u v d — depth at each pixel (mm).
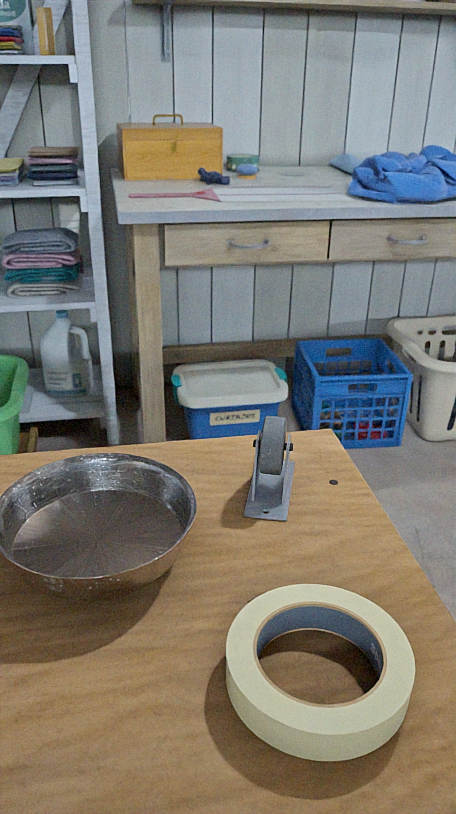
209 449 627
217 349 2526
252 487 549
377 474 2112
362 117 2282
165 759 346
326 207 1645
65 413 2178
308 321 2627
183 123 2090
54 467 525
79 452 619
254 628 398
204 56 2102
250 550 498
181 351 2502
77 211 2166
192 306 2508
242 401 2125
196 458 612
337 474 592
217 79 2141
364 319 2668
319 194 1800
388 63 2211
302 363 2331
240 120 2216
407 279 2616
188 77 2123
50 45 1761
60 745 352
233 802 326
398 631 397
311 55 2157
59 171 1920
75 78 1702
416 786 334
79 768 341
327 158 2330
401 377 2128
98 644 415
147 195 1742
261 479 579
